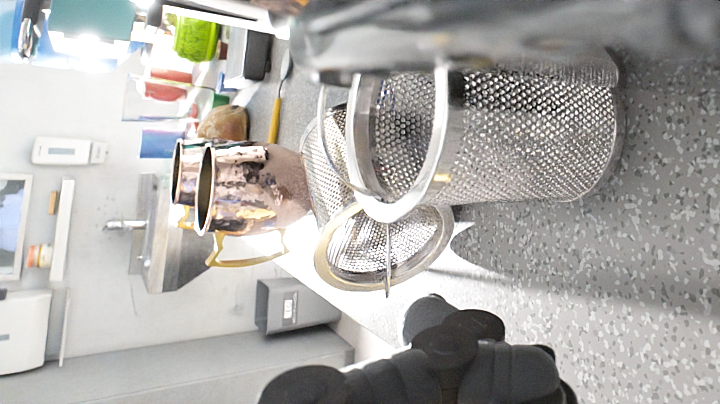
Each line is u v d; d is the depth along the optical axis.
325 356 2.288
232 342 2.364
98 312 2.140
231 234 0.472
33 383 1.824
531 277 0.272
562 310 0.253
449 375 0.147
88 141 2.091
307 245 0.528
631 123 0.236
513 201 0.224
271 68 0.713
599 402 0.229
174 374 1.998
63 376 1.898
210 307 2.424
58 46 0.633
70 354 2.067
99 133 2.188
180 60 1.024
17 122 2.010
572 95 0.218
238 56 0.724
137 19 0.659
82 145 2.075
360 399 0.133
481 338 0.182
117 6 0.595
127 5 0.601
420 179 0.175
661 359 0.209
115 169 2.217
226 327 2.462
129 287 2.220
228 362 2.149
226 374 2.041
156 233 2.000
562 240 0.259
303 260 0.533
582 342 0.241
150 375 1.971
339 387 0.134
